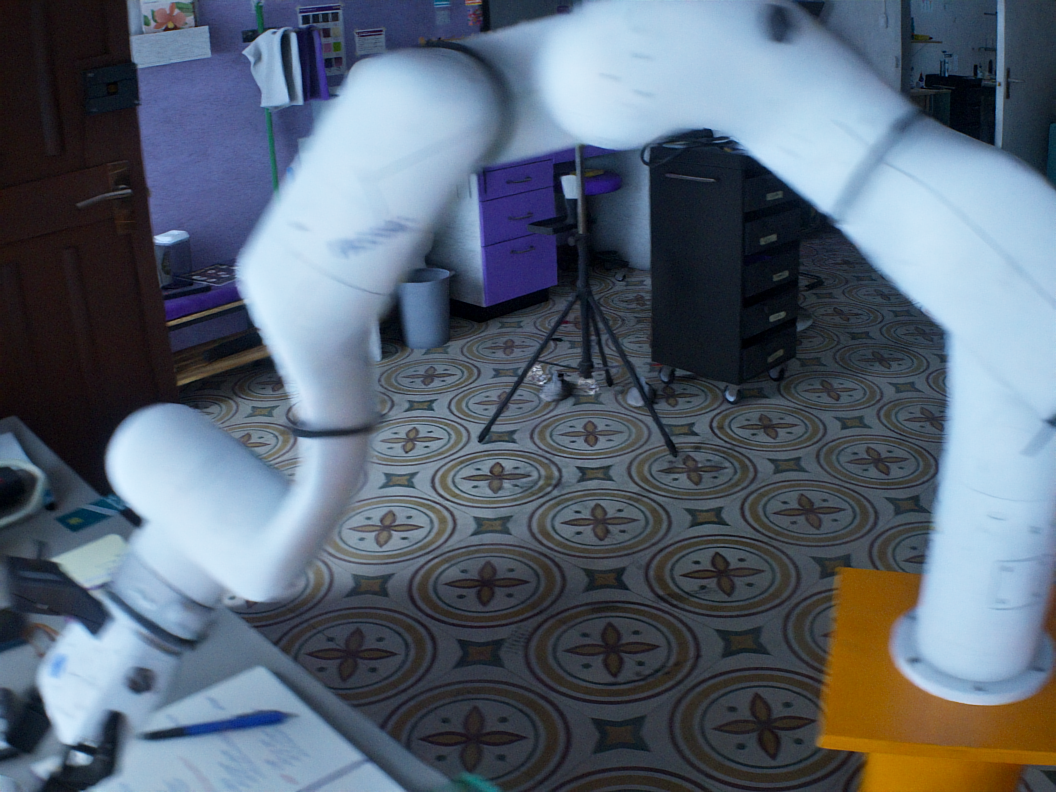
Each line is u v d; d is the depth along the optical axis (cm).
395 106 48.7
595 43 45.4
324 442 53.7
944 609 63.3
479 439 311.2
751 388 343.6
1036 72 432.4
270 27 358.3
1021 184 43.4
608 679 201.5
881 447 294.8
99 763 58.3
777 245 333.1
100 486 199.7
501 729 188.4
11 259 173.9
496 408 337.9
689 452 299.3
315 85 351.3
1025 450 56.6
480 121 51.1
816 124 49.3
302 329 52.5
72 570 99.5
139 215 189.8
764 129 50.0
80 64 171.6
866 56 545.6
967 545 60.5
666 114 47.6
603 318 299.7
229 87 354.4
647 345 389.1
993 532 58.8
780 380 346.1
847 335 390.9
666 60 45.6
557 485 283.9
